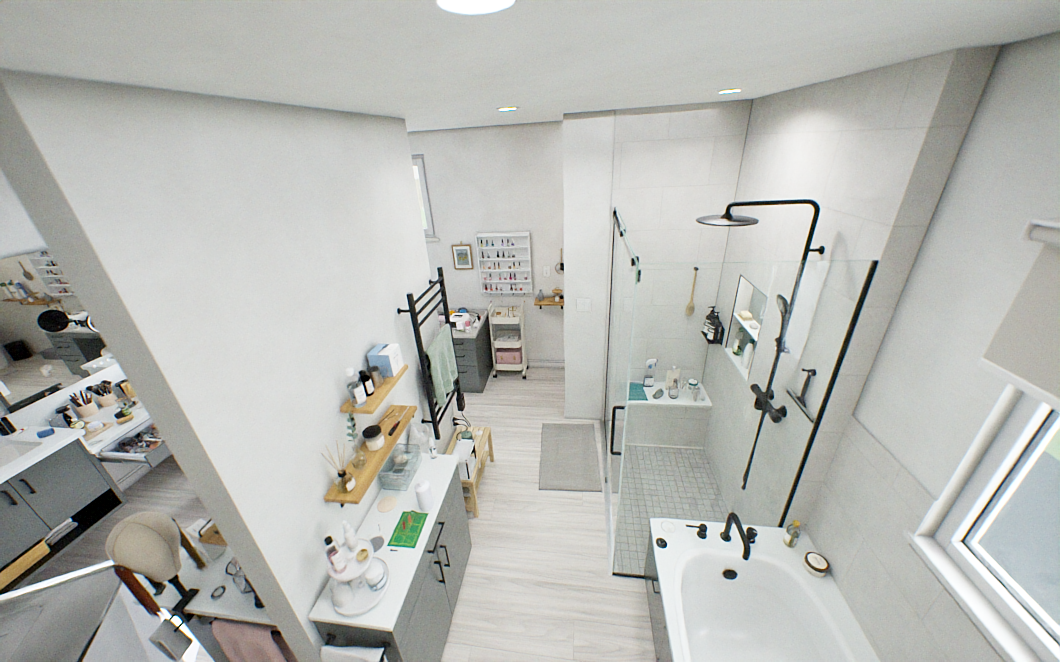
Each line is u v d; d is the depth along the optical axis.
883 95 1.365
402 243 2.204
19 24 0.488
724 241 2.815
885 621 1.455
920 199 1.273
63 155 0.761
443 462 2.148
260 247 1.230
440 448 2.851
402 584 1.555
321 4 0.487
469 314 4.305
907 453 1.377
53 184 0.756
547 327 4.398
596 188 2.788
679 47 0.858
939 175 1.236
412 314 2.149
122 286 0.861
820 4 0.618
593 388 3.556
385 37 0.642
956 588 1.178
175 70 0.771
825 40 0.883
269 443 1.276
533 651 2.050
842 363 1.561
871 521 1.531
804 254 1.715
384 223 2.001
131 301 0.879
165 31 0.547
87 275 0.845
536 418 3.787
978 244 1.140
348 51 0.714
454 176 3.806
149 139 0.911
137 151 0.887
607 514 2.766
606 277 3.071
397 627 1.488
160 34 0.558
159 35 0.561
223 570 1.653
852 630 1.578
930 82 1.181
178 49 0.634
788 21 0.705
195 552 1.568
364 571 1.499
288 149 1.342
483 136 3.607
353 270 1.734
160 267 0.938
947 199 1.238
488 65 0.917
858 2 0.620
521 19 0.595
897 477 1.409
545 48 0.788
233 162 1.131
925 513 1.293
